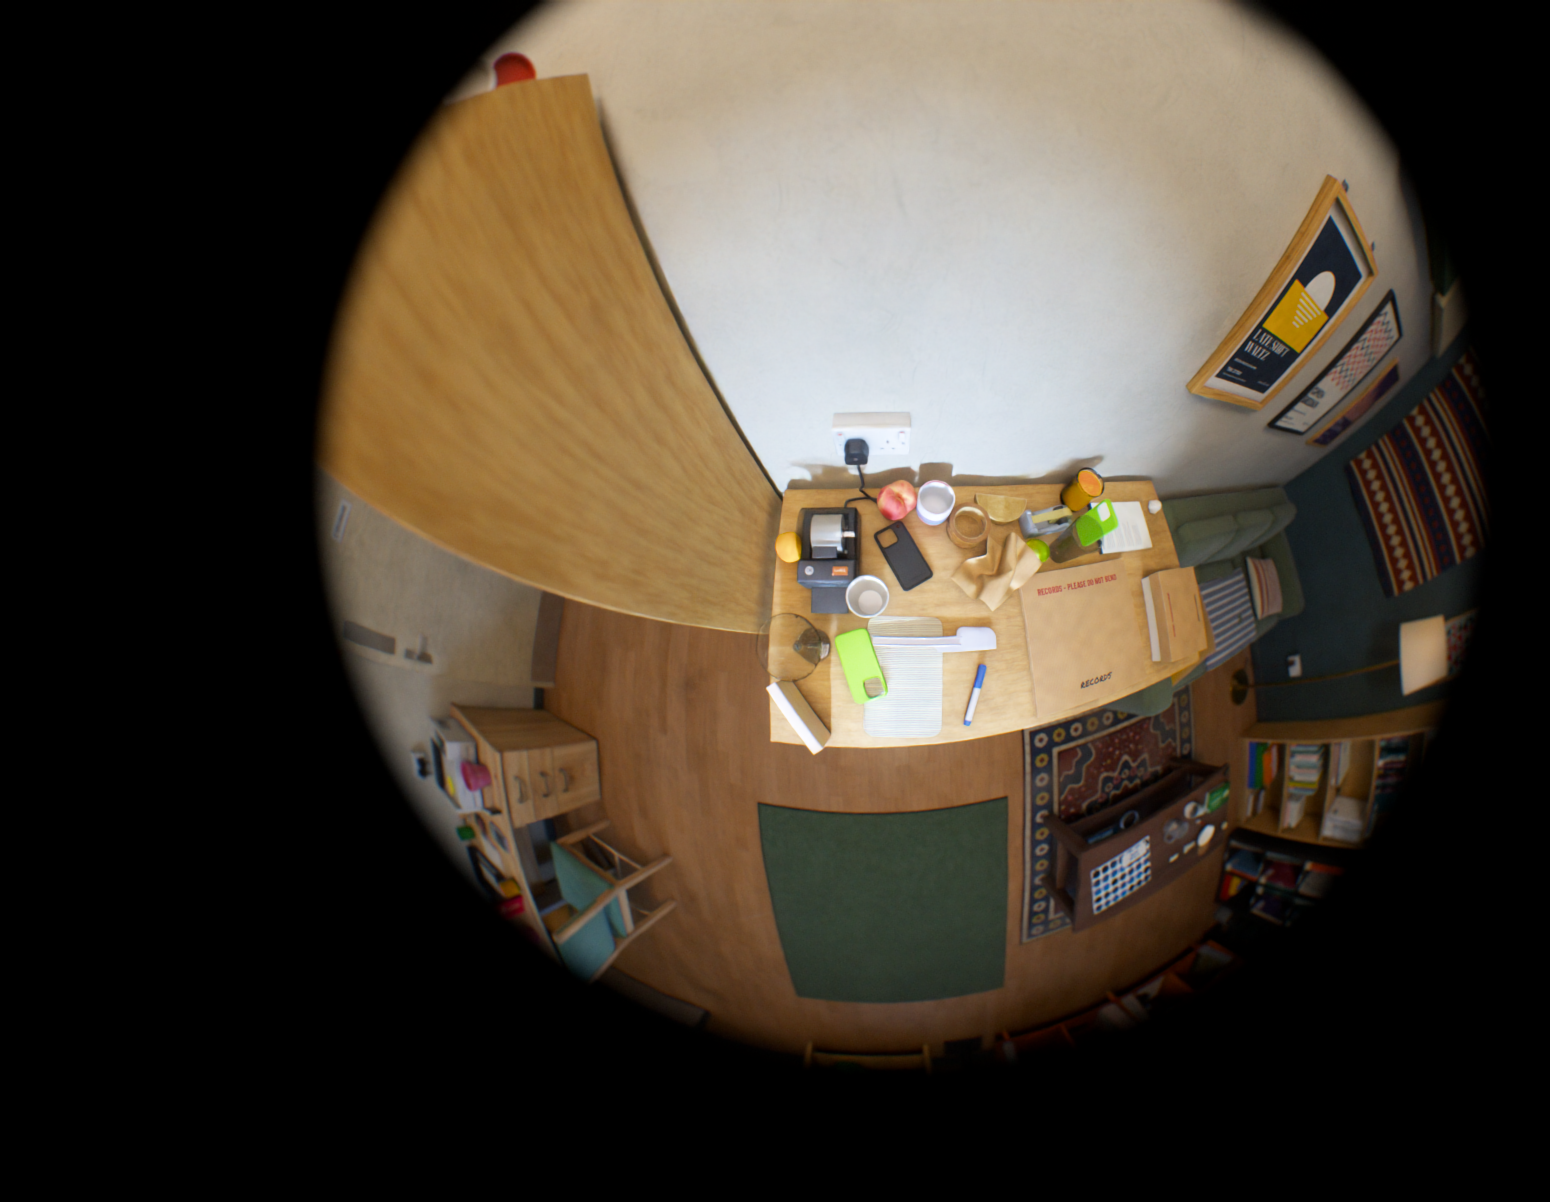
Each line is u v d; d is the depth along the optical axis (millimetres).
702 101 120
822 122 170
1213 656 901
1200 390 461
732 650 1283
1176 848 422
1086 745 1082
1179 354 415
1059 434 643
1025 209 254
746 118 150
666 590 311
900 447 593
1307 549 908
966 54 112
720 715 1106
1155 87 89
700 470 417
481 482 86
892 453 610
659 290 274
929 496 745
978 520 737
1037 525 721
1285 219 133
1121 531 732
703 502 423
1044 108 150
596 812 578
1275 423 548
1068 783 980
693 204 214
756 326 378
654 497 305
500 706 500
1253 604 997
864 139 191
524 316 105
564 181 88
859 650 571
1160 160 161
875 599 636
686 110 122
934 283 346
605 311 196
